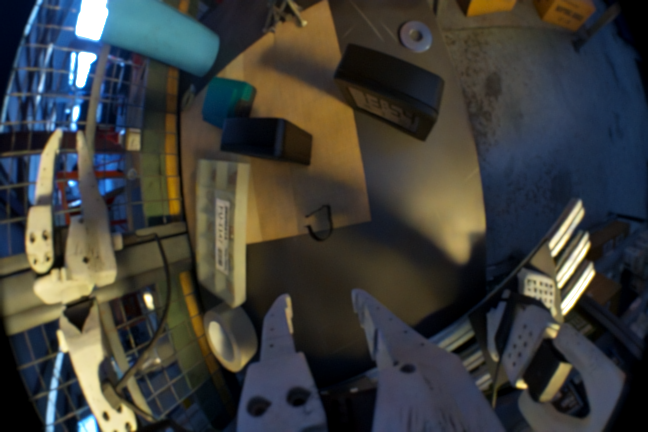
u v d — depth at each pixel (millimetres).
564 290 132
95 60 2173
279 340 72
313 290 280
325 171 255
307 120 259
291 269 291
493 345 153
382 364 67
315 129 256
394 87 146
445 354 50
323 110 250
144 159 356
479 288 195
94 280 54
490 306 169
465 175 196
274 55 272
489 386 317
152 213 372
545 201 702
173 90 439
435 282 217
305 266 282
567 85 513
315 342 287
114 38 132
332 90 243
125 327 1676
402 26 204
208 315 316
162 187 407
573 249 120
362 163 241
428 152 211
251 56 290
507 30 673
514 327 106
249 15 293
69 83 3709
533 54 616
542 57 584
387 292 241
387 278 240
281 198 283
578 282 111
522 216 781
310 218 268
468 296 201
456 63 859
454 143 198
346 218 250
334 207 255
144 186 354
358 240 251
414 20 197
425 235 219
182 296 419
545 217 707
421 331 227
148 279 300
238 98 265
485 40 757
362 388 235
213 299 380
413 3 193
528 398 59
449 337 194
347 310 263
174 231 386
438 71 195
